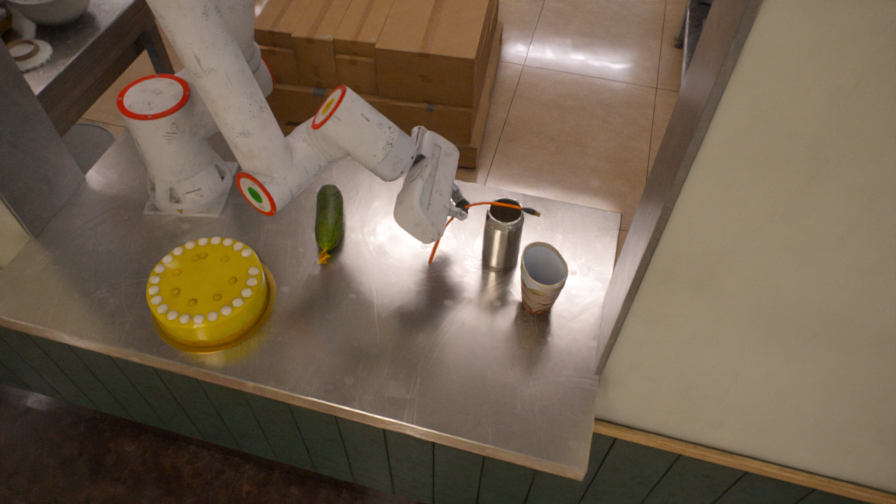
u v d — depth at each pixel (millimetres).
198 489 1819
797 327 798
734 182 653
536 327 1053
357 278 1108
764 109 581
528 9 3351
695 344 881
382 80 2391
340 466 1671
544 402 972
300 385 983
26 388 1891
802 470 1071
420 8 2446
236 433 1689
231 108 868
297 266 1123
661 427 1085
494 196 1232
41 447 1887
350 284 1101
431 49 2285
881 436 933
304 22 2375
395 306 1074
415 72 2341
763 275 744
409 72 2346
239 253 1060
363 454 1551
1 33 1609
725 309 808
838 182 620
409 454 1468
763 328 817
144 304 1070
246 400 1482
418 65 2316
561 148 2705
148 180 1172
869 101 549
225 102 862
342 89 919
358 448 1528
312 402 975
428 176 1006
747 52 545
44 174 1142
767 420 981
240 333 1026
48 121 1125
